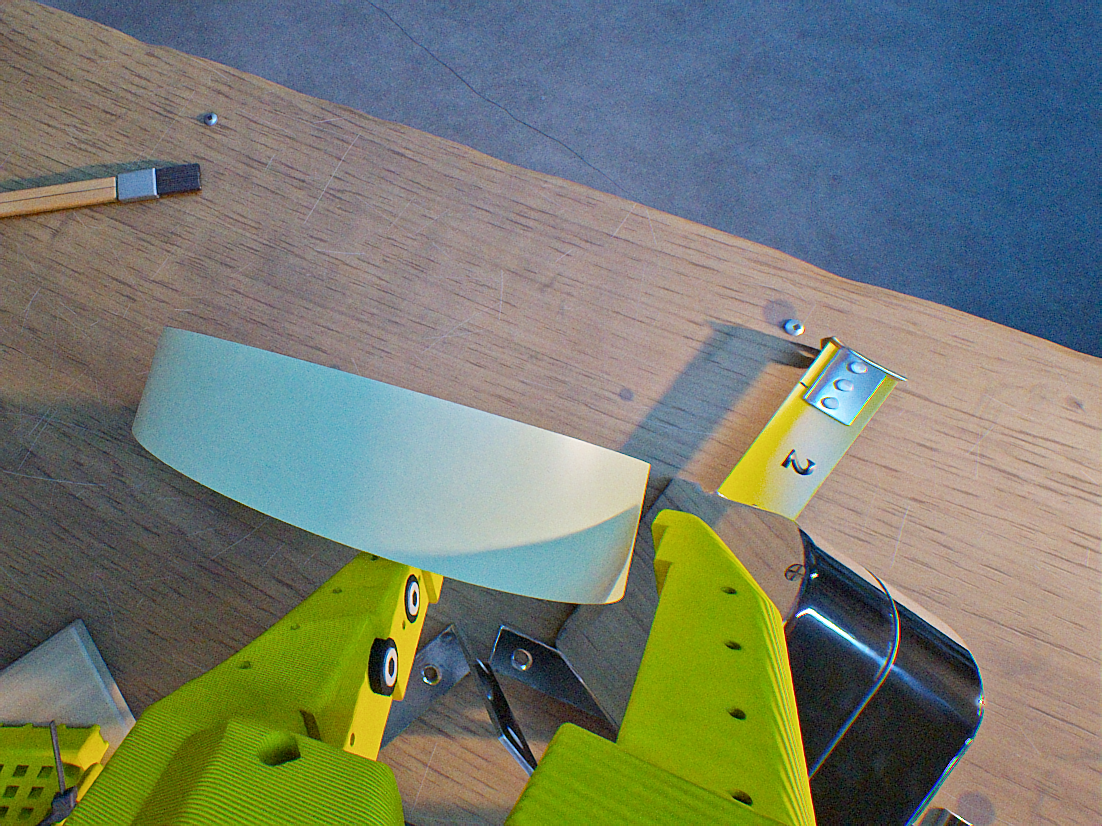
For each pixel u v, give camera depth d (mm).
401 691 86
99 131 273
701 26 1097
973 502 200
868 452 207
